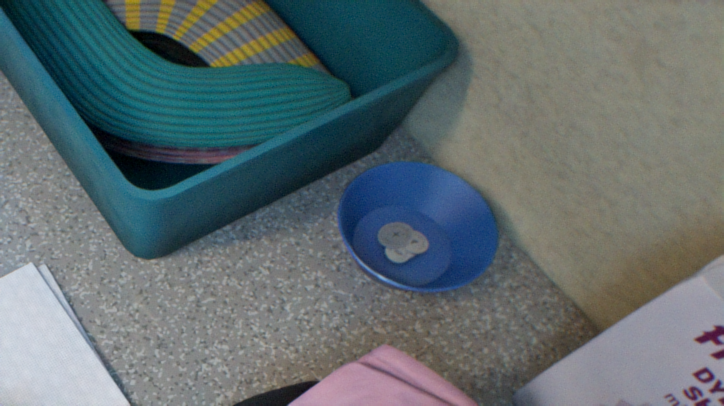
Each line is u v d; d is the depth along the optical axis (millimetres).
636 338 335
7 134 523
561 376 388
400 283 464
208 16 531
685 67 341
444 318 458
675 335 317
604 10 361
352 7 488
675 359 322
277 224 489
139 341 454
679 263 389
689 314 307
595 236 427
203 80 497
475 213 462
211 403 436
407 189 481
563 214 440
